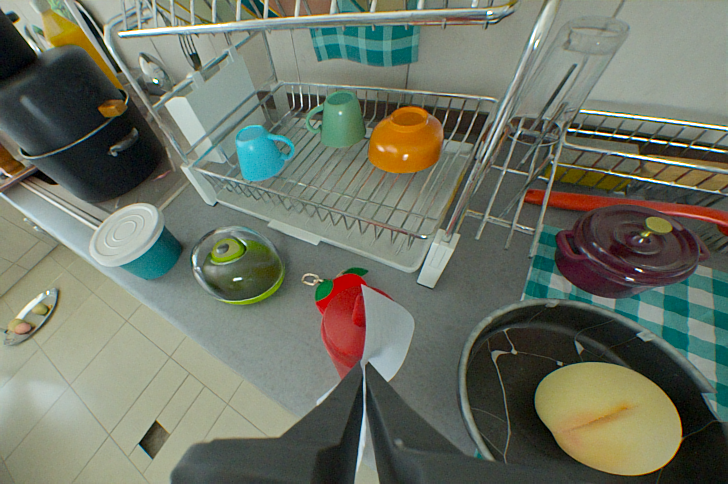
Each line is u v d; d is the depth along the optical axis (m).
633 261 0.245
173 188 0.566
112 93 0.512
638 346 0.226
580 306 0.238
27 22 0.941
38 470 1.200
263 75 0.615
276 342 0.338
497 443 0.231
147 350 1.412
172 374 1.312
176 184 0.572
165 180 0.595
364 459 0.259
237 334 0.355
